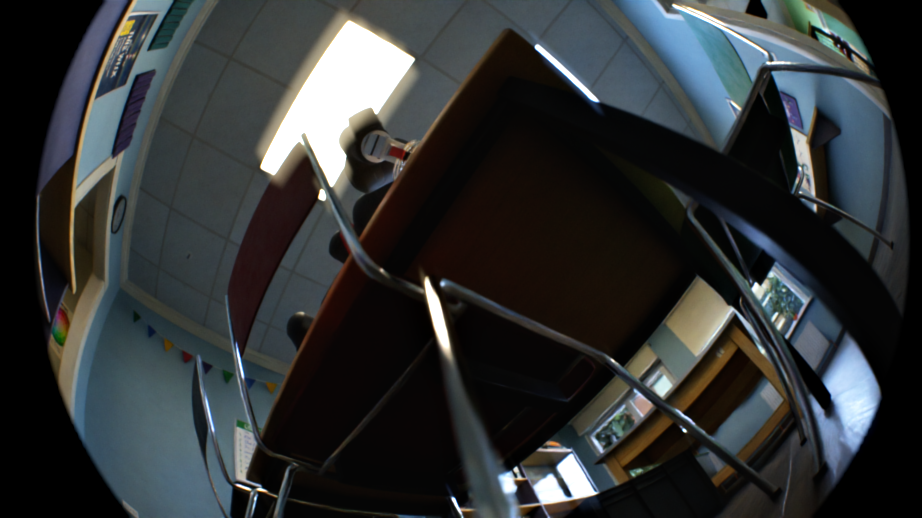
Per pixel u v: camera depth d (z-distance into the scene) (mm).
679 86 2991
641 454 2200
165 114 1827
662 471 1091
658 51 2689
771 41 1226
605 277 891
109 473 512
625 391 4485
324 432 464
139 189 1954
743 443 2795
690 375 1803
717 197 237
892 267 211
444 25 2297
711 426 2711
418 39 2298
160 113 1794
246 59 1941
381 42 2234
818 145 1292
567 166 713
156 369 1923
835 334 2218
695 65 2391
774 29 1148
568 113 427
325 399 432
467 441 145
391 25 2191
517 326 446
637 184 791
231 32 1786
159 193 2065
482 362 448
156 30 1033
